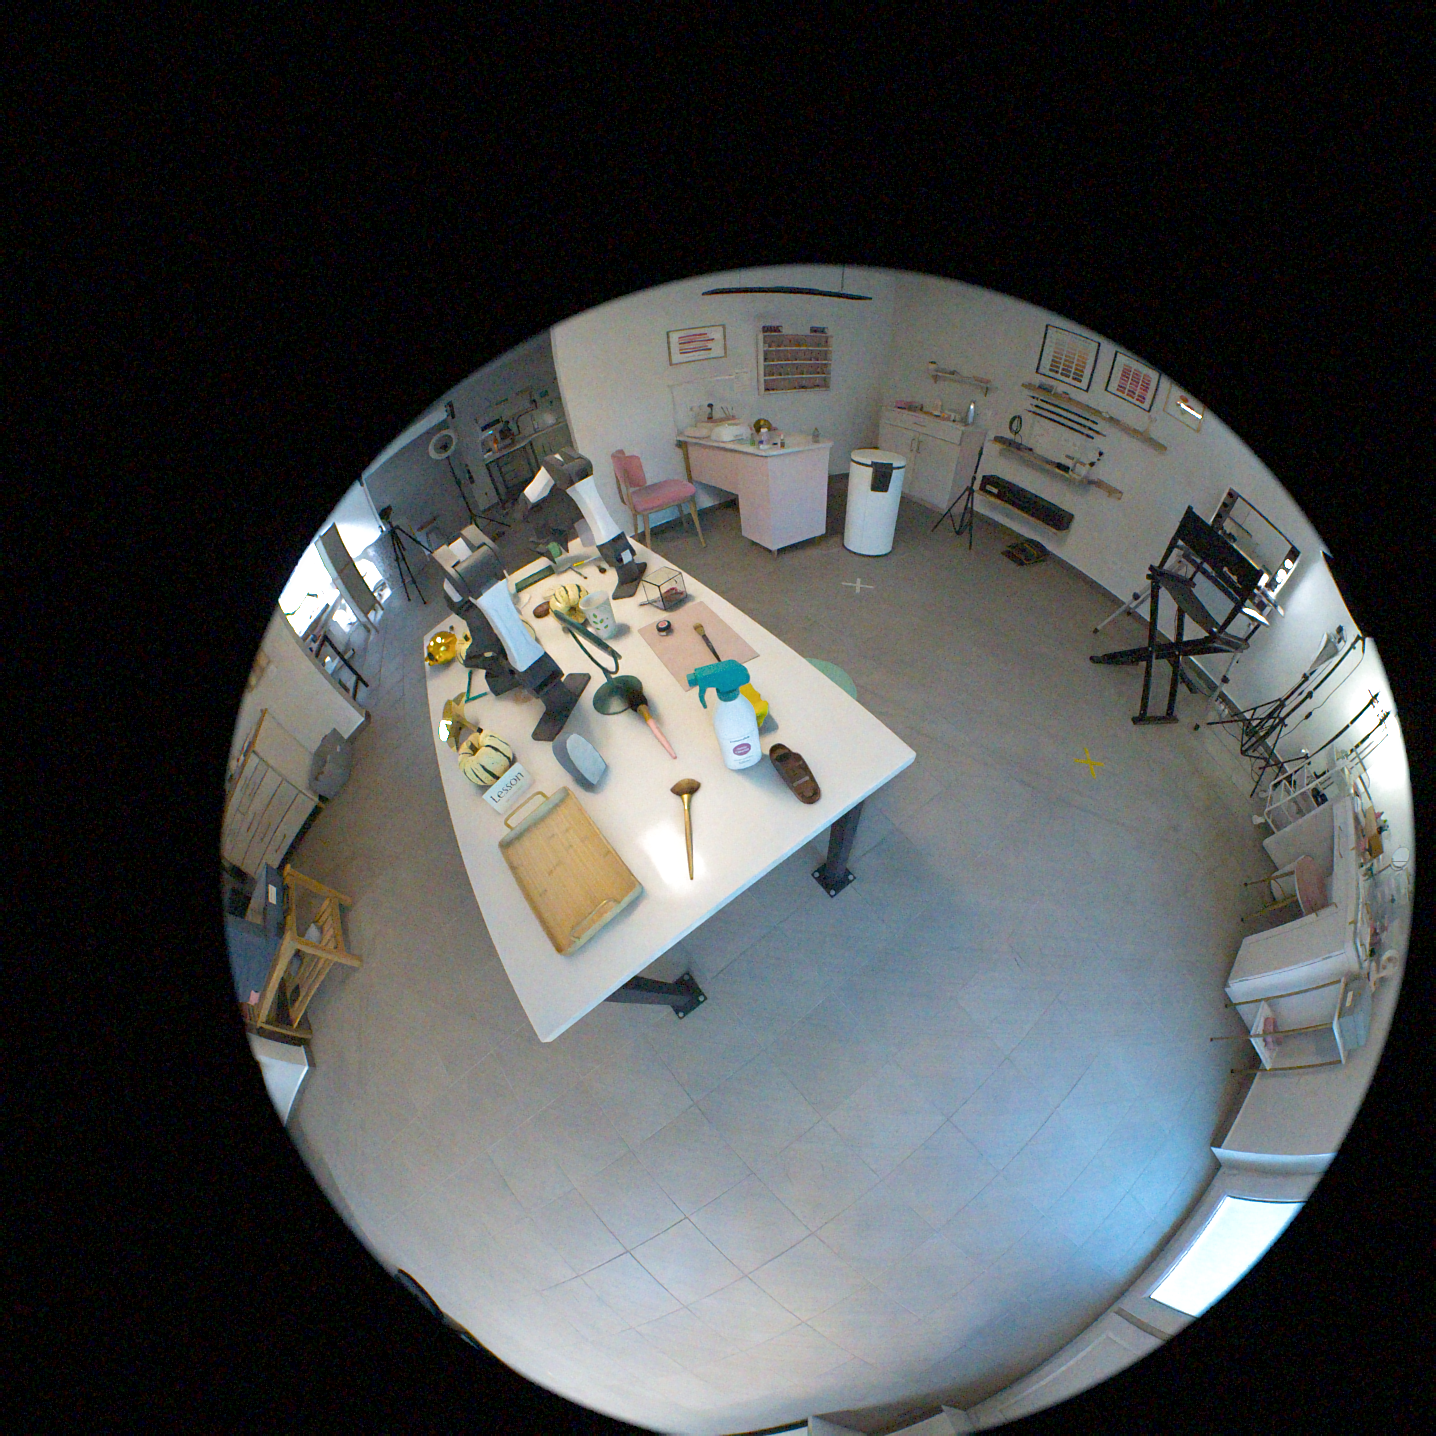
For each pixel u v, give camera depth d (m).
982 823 1.552
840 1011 1.274
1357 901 0.644
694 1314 0.823
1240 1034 1.200
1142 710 1.790
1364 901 0.637
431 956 1.250
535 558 2.420
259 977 0.559
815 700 0.784
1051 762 1.688
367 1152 0.825
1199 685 2.086
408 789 1.550
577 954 0.581
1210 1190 0.895
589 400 1.225
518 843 0.644
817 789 0.700
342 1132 0.814
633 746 0.732
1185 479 1.175
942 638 1.976
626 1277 0.862
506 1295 0.703
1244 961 1.217
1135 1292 0.707
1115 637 2.161
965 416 1.992
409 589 2.563
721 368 1.469
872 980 1.314
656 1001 0.996
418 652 2.019
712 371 1.465
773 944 1.350
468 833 0.653
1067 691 1.884
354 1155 0.783
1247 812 1.676
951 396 1.890
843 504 2.677
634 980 0.850
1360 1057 0.429
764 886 1.426
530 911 0.603
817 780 0.712
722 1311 0.838
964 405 1.903
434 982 1.212
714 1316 0.825
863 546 2.227
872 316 1.306
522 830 0.649
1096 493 1.815
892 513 2.015
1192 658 2.093
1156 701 1.940
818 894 1.421
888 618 2.021
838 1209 1.023
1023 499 2.147
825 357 1.665
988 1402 0.519
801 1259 0.946
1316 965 0.769
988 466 2.270
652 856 0.648
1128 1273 0.809
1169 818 1.614
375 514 1.818
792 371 1.710
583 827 0.660
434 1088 1.048
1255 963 1.134
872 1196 1.042
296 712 1.110
